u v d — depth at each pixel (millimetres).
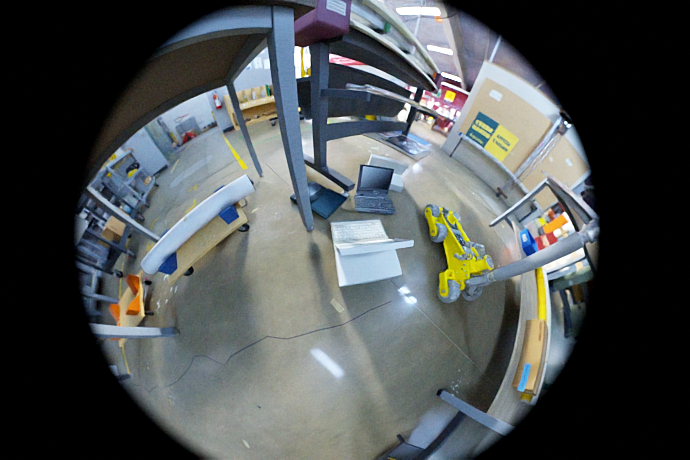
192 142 2366
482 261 397
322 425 215
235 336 403
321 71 303
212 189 885
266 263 603
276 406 251
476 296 448
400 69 366
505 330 371
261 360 369
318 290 561
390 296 560
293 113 217
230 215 534
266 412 221
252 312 476
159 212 726
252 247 639
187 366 231
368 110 828
